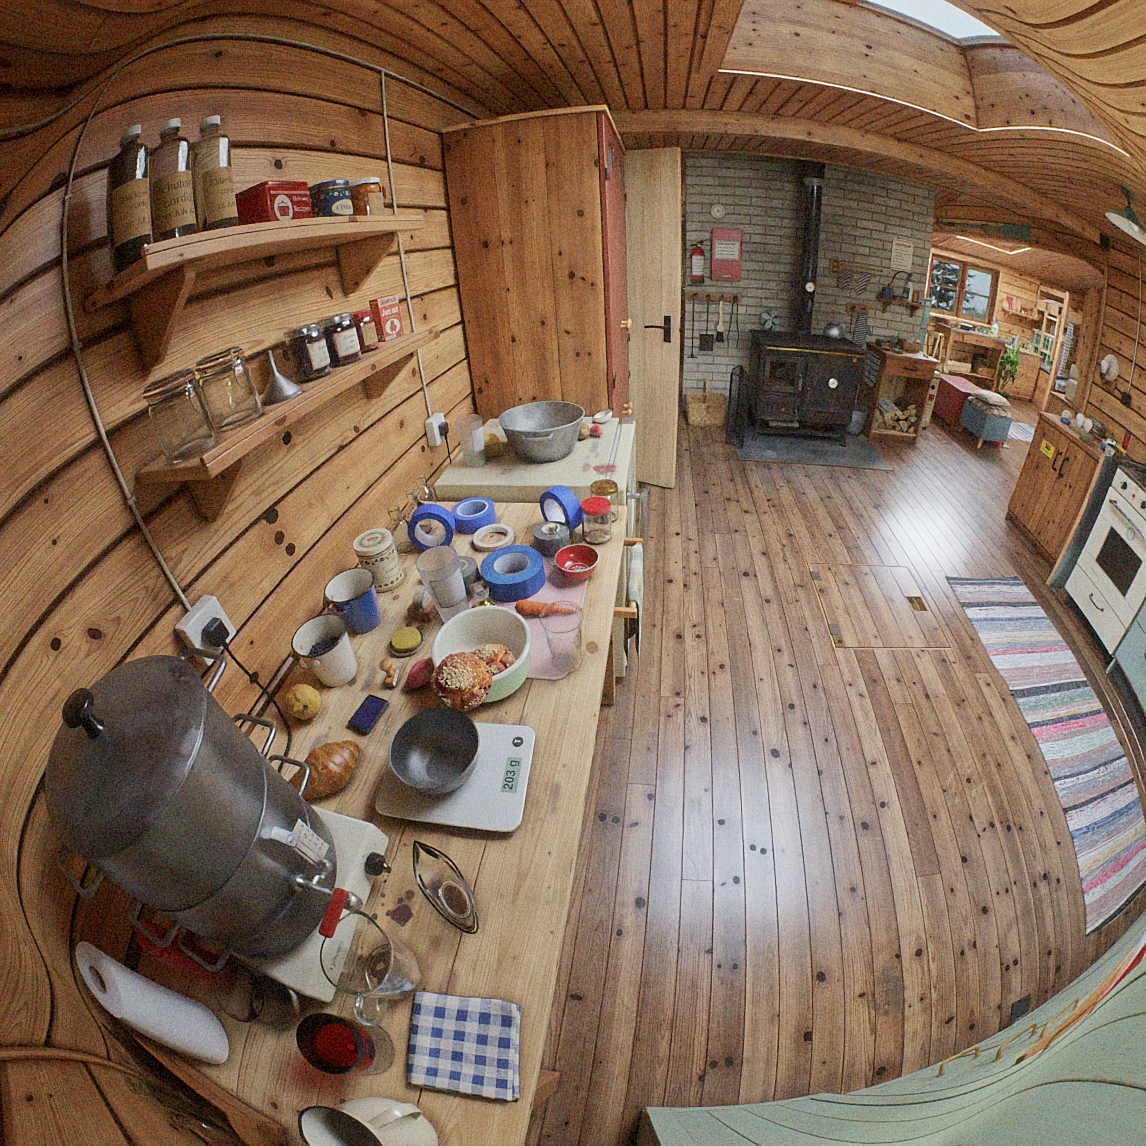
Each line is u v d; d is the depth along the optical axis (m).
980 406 3.452
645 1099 0.682
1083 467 1.781
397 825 0.611
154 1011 0.190
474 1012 0.400
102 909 0.313
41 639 0.342
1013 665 1.638
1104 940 0.485
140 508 0.521
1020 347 4.690
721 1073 0.722
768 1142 0.287
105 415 0.438
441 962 0.456
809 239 2.903
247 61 0.420
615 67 1.182
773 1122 0.407
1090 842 0.895
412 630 0.920
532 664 0.865
